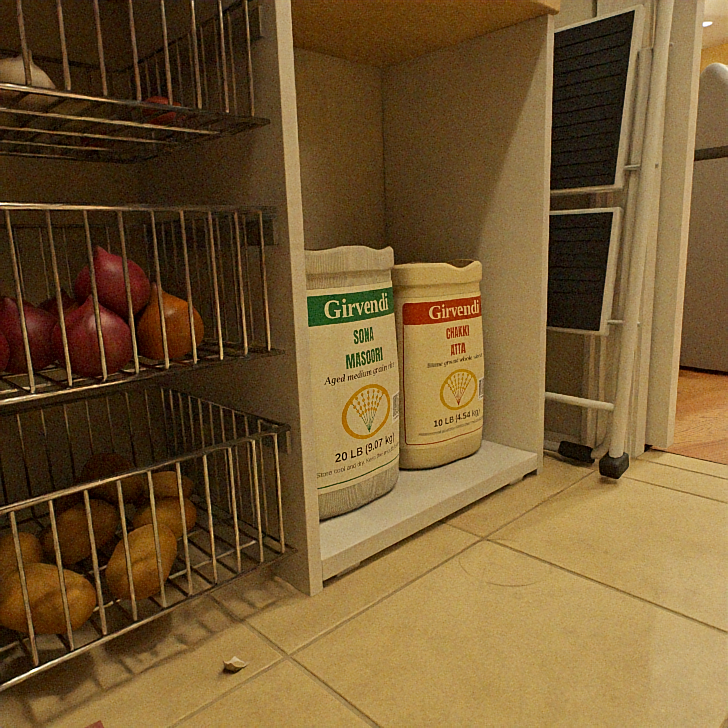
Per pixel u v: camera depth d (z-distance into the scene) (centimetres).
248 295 65.7
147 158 78.3
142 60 74.9
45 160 76.4
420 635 62.2
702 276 168.8
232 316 72.0
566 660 57.7
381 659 58.8
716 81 158.7
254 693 54.9
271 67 58.9
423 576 73.4
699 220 167.2
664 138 101.8
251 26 58.7
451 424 96.5
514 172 96.8
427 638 61.7
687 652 58.2
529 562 75.4
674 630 61.5
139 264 86.4
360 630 63.3
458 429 98.0
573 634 61.4
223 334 74.2
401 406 93.7
